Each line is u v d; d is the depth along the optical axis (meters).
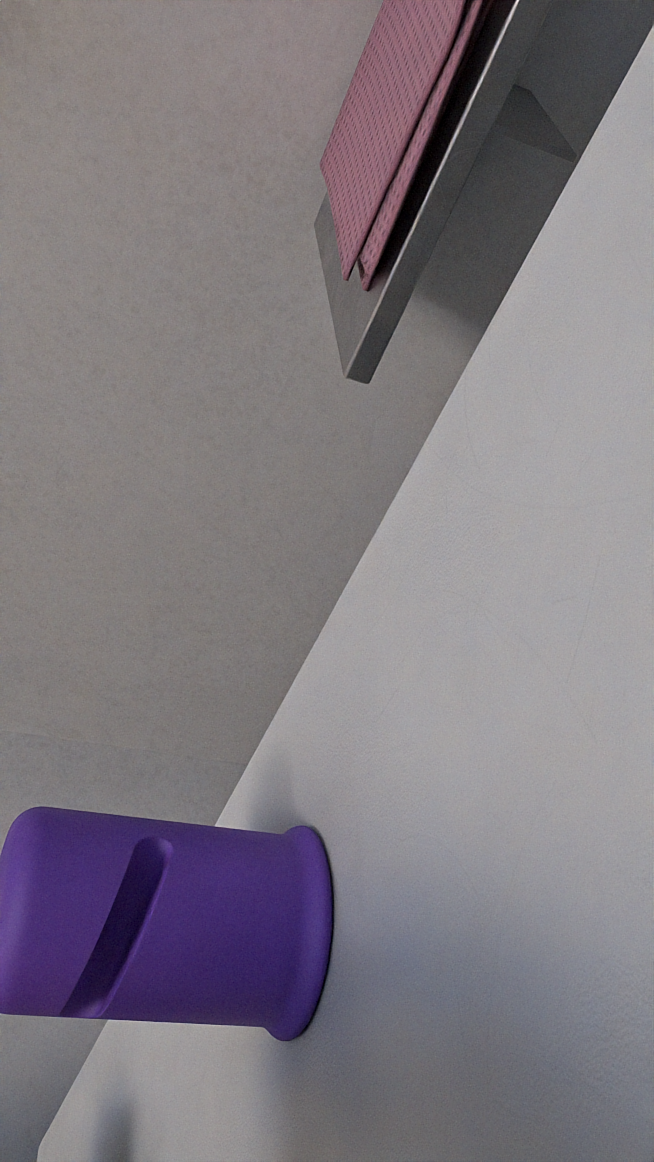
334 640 0.245
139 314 0.667
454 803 0.171
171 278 0.651
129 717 0.963
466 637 0.180
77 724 0.962
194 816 0.967
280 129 0.592
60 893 0.193
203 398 0.718
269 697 0.964
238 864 0.211
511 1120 0.137
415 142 0.445
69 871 0.196
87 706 0.945
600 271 0.162
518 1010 0.141
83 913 0.193
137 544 0.809
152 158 0.596
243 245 0.641
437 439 0.211
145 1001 0.199
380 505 0.807
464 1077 0.151
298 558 0.839
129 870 0.207
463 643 0.180
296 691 0.265
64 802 0.925
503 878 0.152
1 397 0.700
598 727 0.137
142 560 0.822
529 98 0.575
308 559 0.841
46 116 0.574
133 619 0.869
